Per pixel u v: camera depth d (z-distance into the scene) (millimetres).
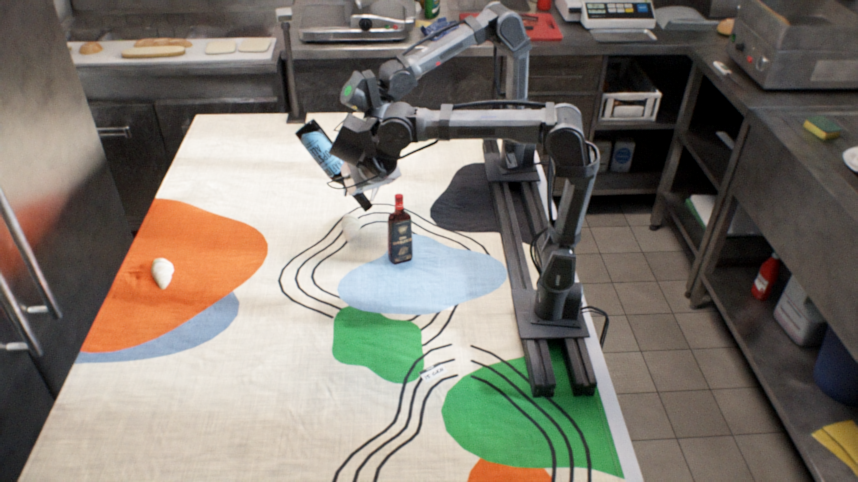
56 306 1343
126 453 1106
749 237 2709
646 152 3320
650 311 2695
